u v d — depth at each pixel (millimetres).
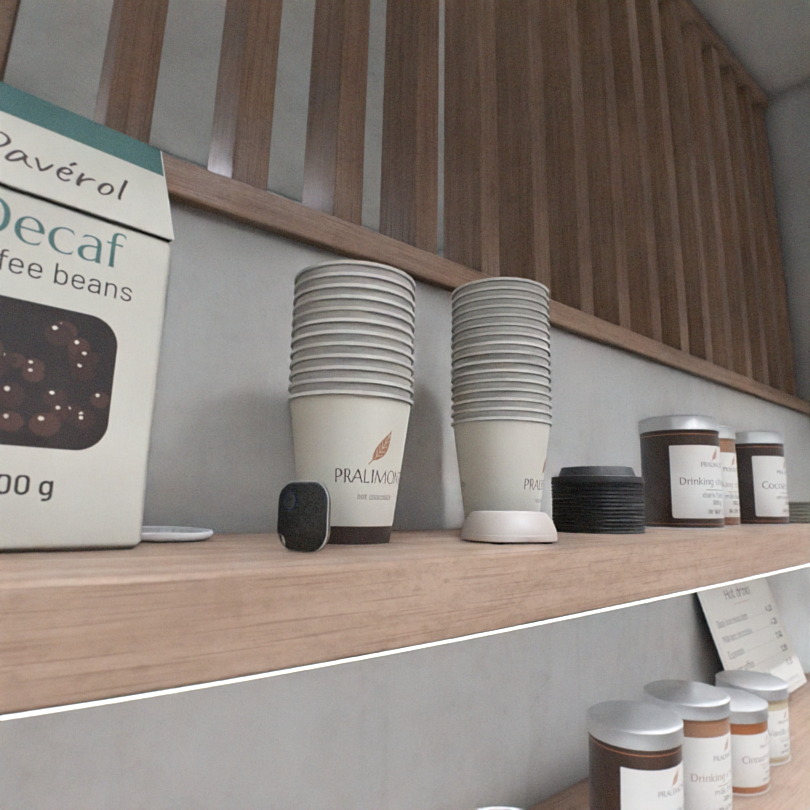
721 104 1341
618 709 550
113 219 279
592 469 527
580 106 896
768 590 1057
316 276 360
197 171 435
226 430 438
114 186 290
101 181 286
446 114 781
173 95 1627
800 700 919
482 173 715
